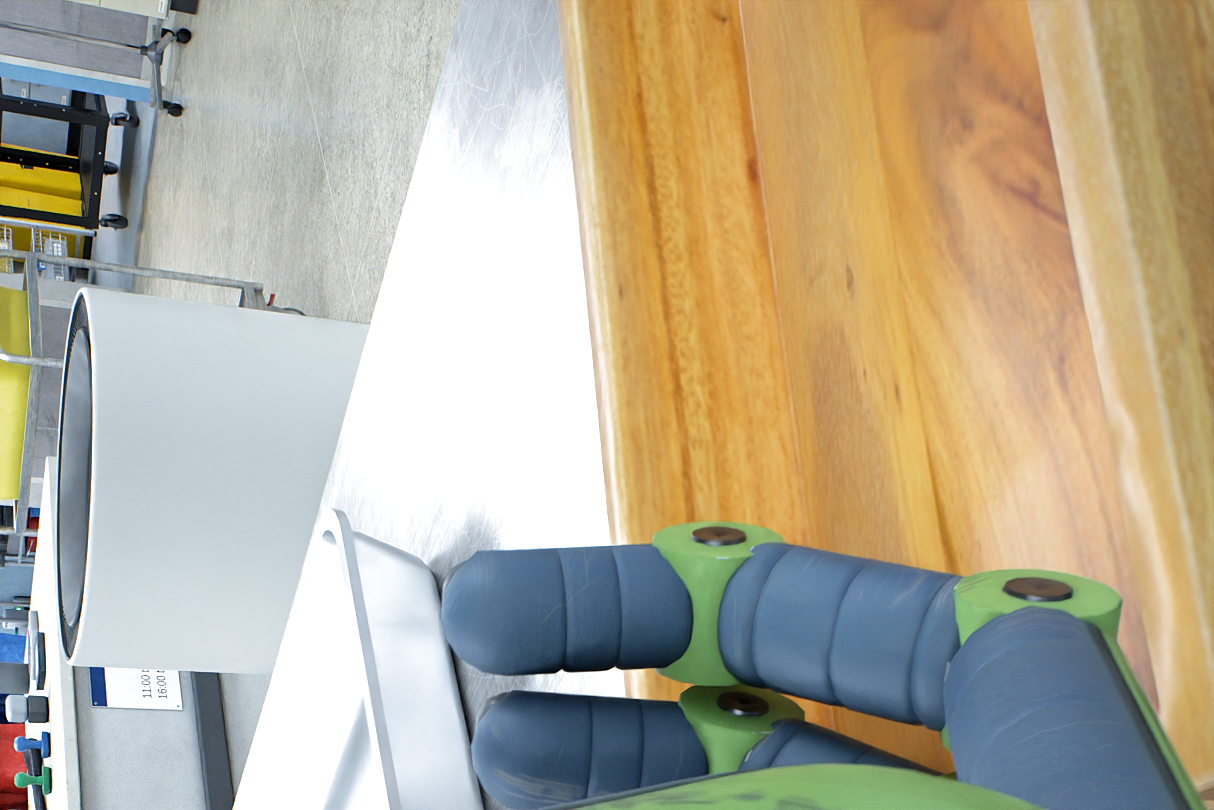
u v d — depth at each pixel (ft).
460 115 1.962
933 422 0.994
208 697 11.776
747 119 1.205
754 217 1.184
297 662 2.210
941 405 0.987
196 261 20.985
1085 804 0.384
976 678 0.488
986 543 0.945
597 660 0.590
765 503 1.121
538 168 1.720
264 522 3.294
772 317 1.166
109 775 11.195
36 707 12.096
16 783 11.764
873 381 1.056
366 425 2.333
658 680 1.053
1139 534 0.636
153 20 23.006
